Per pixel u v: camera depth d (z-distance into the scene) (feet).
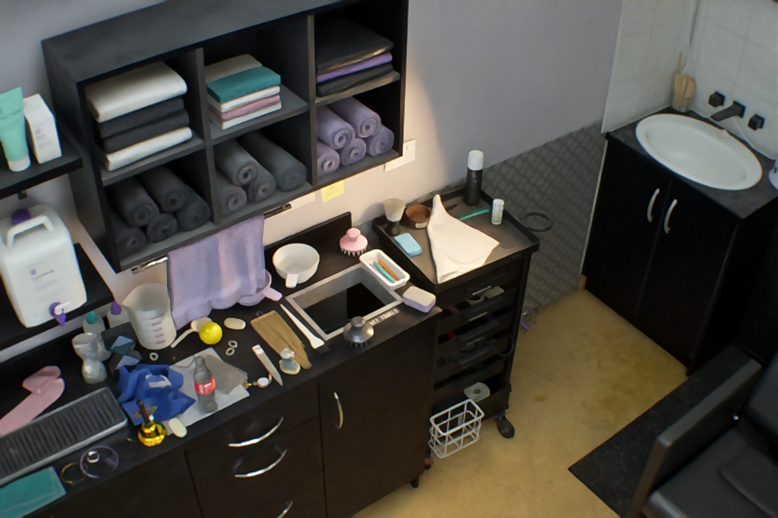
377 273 8.023
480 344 9.684
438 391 9.355
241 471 7.364
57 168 5.393
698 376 11.108
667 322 11.113
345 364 7.335
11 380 6.921
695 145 10.836
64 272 5.864
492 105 9.062
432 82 8.311
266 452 7.439
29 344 6.930
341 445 8.131
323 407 7.599
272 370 7.160
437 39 8.030
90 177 5.652
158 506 6.907
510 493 9.717
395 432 8.623
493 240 8.746
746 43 10.097
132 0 5.881
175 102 5.723
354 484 8.702
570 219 11.315
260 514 7.932
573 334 11.770
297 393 7.138
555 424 10.530
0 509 5.897
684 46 10.815
